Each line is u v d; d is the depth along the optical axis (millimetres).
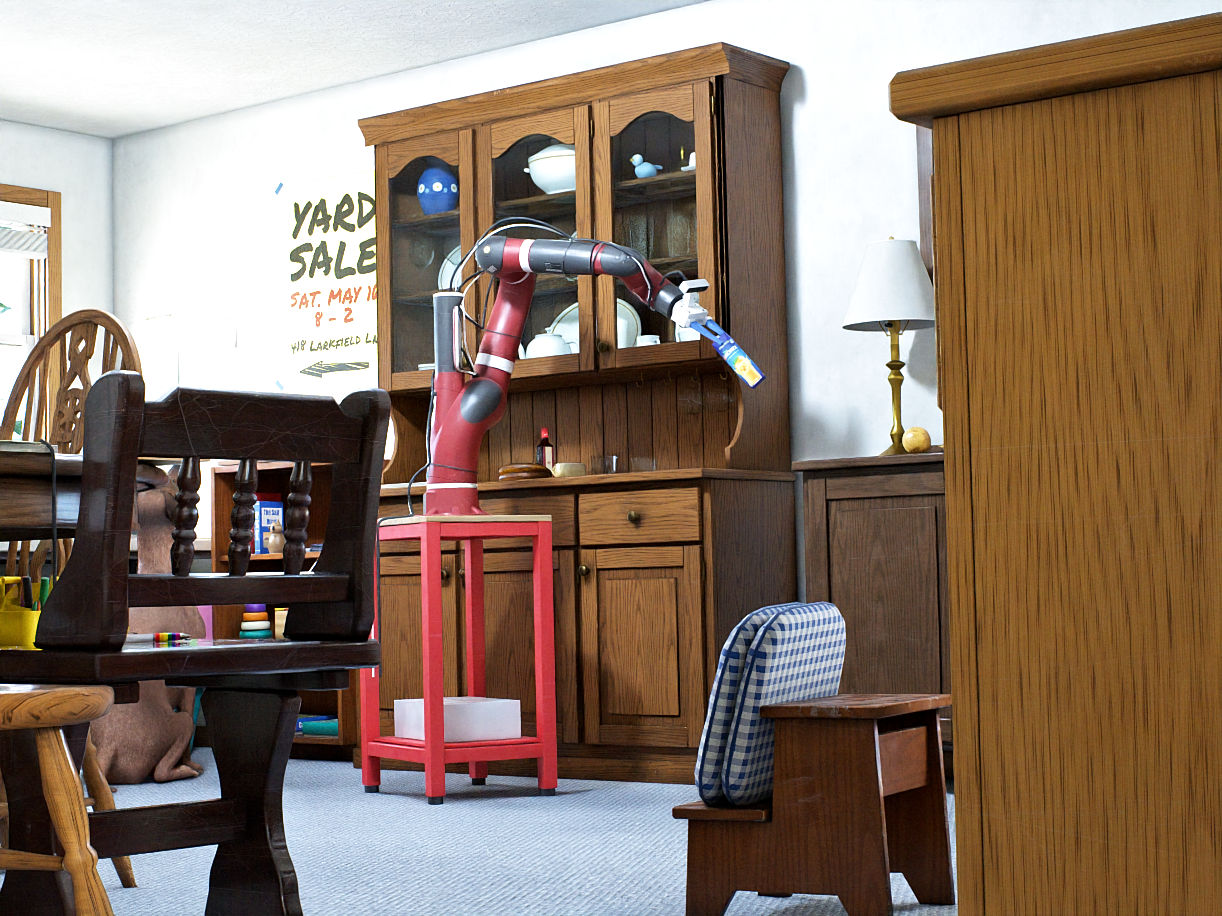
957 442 1319
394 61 7174
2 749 3013
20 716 2281
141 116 7895
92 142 8205
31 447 3077
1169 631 1229
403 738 5851
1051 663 1274
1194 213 1227
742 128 6163
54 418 4306
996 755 1295
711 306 6058
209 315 7887
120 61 7071
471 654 6076
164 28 6674
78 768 2940
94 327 4286
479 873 4181
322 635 3181
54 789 2382
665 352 6154
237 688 3251
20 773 2982
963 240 1322
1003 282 1302
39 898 2944
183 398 2881
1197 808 1214
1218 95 1220
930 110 1326
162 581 2890
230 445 2948
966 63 1309
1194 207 1227
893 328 5826
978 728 1304
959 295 1321
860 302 5773
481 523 5649
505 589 6357
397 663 6621
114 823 3052
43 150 8025
